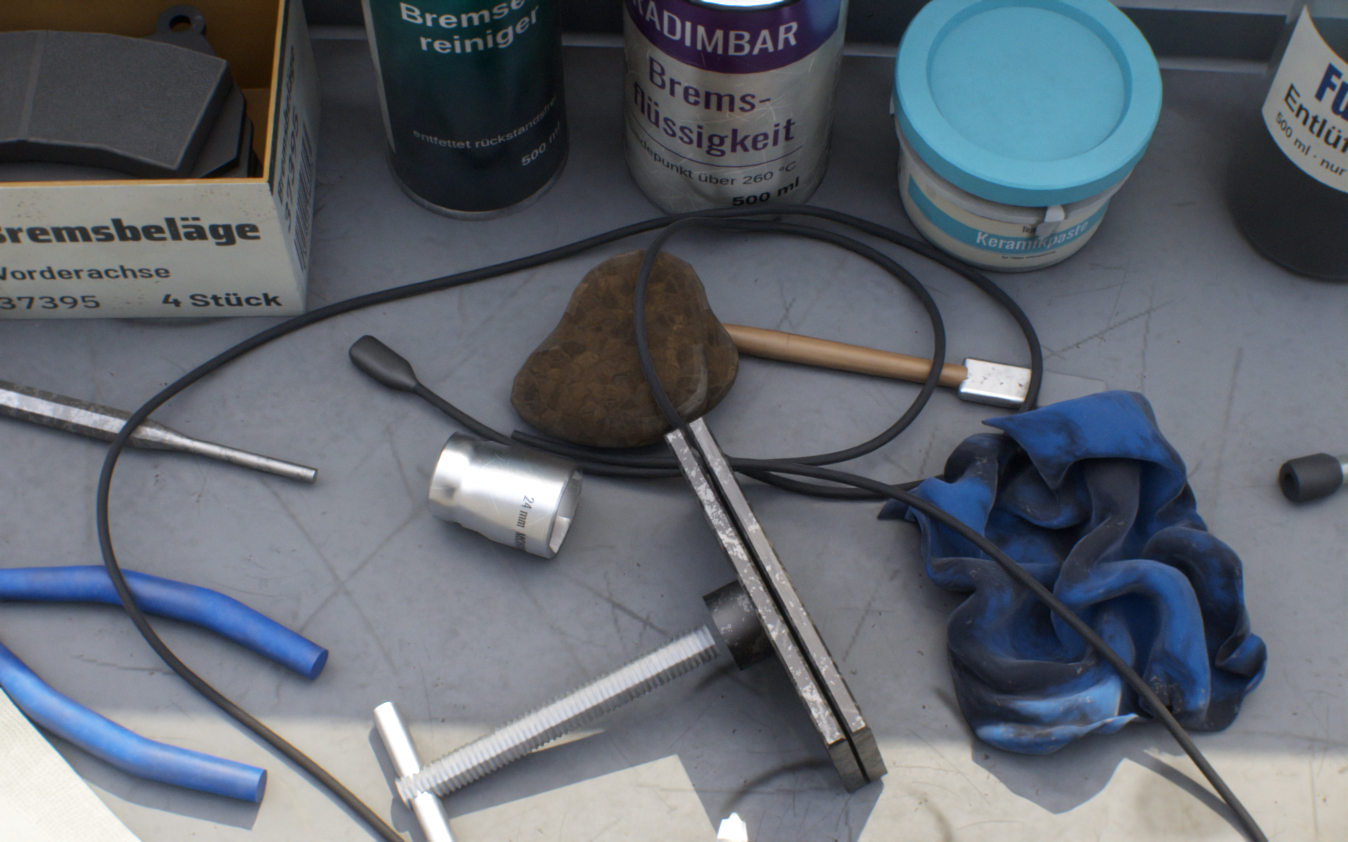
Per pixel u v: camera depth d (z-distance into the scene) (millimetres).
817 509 714
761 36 664
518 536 686
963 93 715
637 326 692
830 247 760
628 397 699
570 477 686
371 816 662
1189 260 759
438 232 761
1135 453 683
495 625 695
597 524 711
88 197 677
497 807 668
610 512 713
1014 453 715
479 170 737
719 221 743
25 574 690
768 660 690
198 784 660
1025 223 716
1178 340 744
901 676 688
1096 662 670
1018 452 717
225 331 743
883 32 790
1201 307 750
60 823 659
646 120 726
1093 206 718
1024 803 669
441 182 746
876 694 685
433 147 728
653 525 711
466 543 708
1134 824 666
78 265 714
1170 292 753
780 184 743
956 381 729
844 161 776
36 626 693
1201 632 671
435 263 756
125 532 709
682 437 659
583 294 709
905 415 718
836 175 773
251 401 731
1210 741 679
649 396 698
